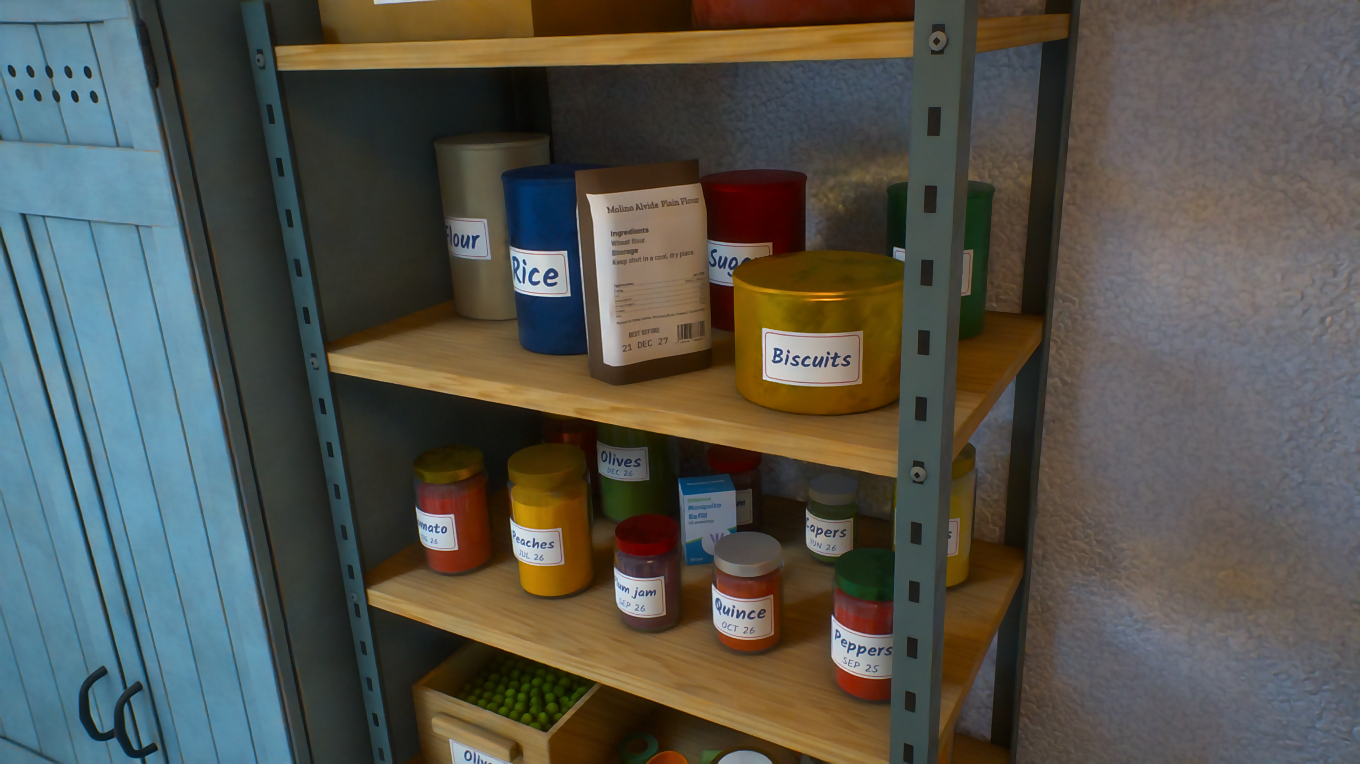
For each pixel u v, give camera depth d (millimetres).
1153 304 1020
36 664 1434
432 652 1333
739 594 961
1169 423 1048
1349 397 959
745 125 1183
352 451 1163
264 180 1014
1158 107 962
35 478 1264
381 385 1188
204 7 934
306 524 1119
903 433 729
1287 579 1039
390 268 1176
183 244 953
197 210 957
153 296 1015
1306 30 889
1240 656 1088
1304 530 1017
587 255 885
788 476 1310
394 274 1183
